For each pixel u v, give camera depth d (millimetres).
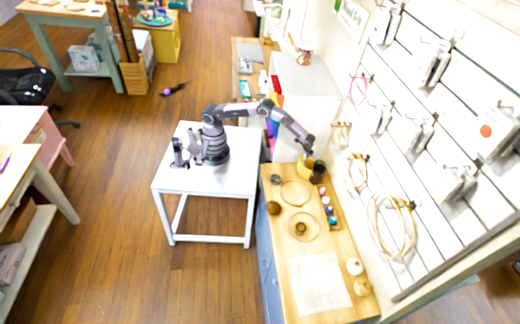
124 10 2585
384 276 1131
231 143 1822
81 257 1820
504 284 2283
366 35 1255
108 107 2894
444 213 817
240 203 2356
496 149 595
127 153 2508
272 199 1499
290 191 1562
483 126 607
